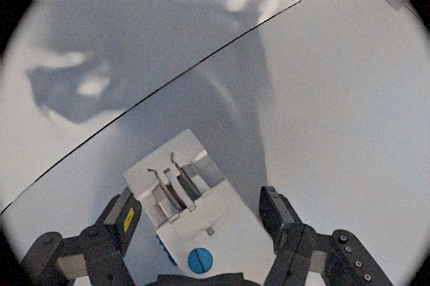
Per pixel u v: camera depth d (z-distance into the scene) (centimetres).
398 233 13.9
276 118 16.6
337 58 18.7
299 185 15.0
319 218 14.2
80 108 12.9
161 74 16.0
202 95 17.1
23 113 10.0
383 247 13.6
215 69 17.9
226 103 16.9
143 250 13.4
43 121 11.5
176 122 16.3
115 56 11.8
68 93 11.4
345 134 16.3
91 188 14.6
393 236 13.8
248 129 16.2
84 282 12.6
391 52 19.3
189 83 17.4
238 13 16.3
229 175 15.1
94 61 11.1
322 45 19.1
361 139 16.2
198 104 16.8
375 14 21.1
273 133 16.2
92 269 6.1
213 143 15.8
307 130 16.3
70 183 14.6
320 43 19.2
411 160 15.7
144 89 16.0
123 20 10.4
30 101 9.9
